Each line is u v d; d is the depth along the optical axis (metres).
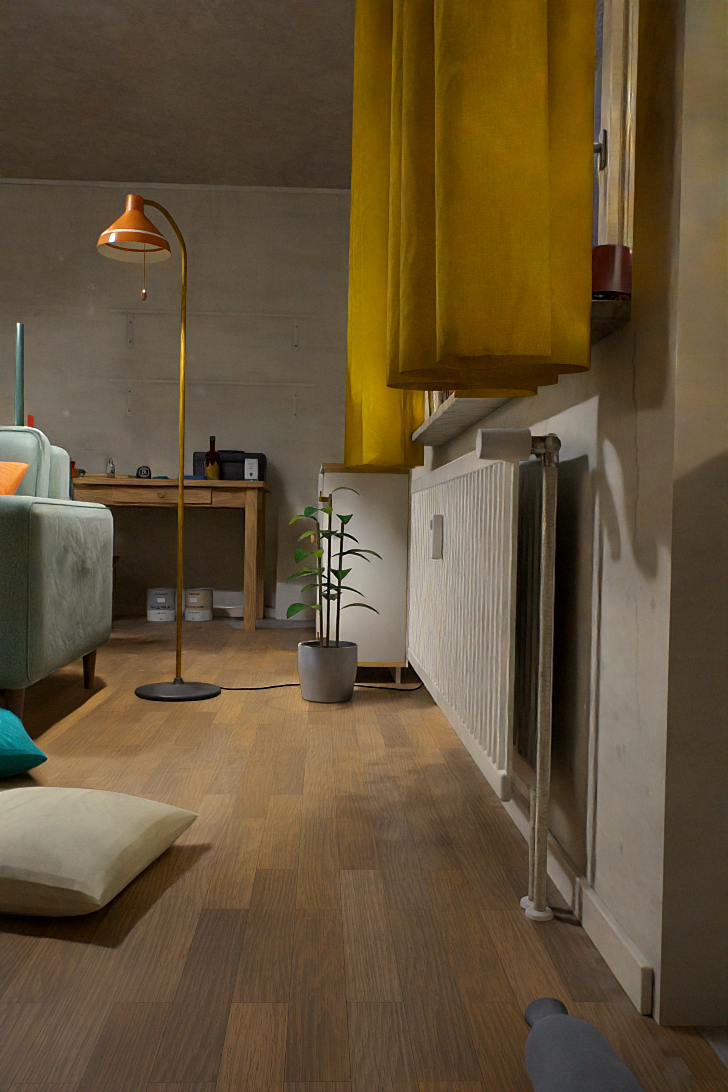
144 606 5.327
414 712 2.671
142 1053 0.929
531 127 0.996
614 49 1.687
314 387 5.349
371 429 2.735
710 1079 0.903
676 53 0.999
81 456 5.308
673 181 1.001
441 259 1.017
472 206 0.995
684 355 0.984
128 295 5.297
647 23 1.091
